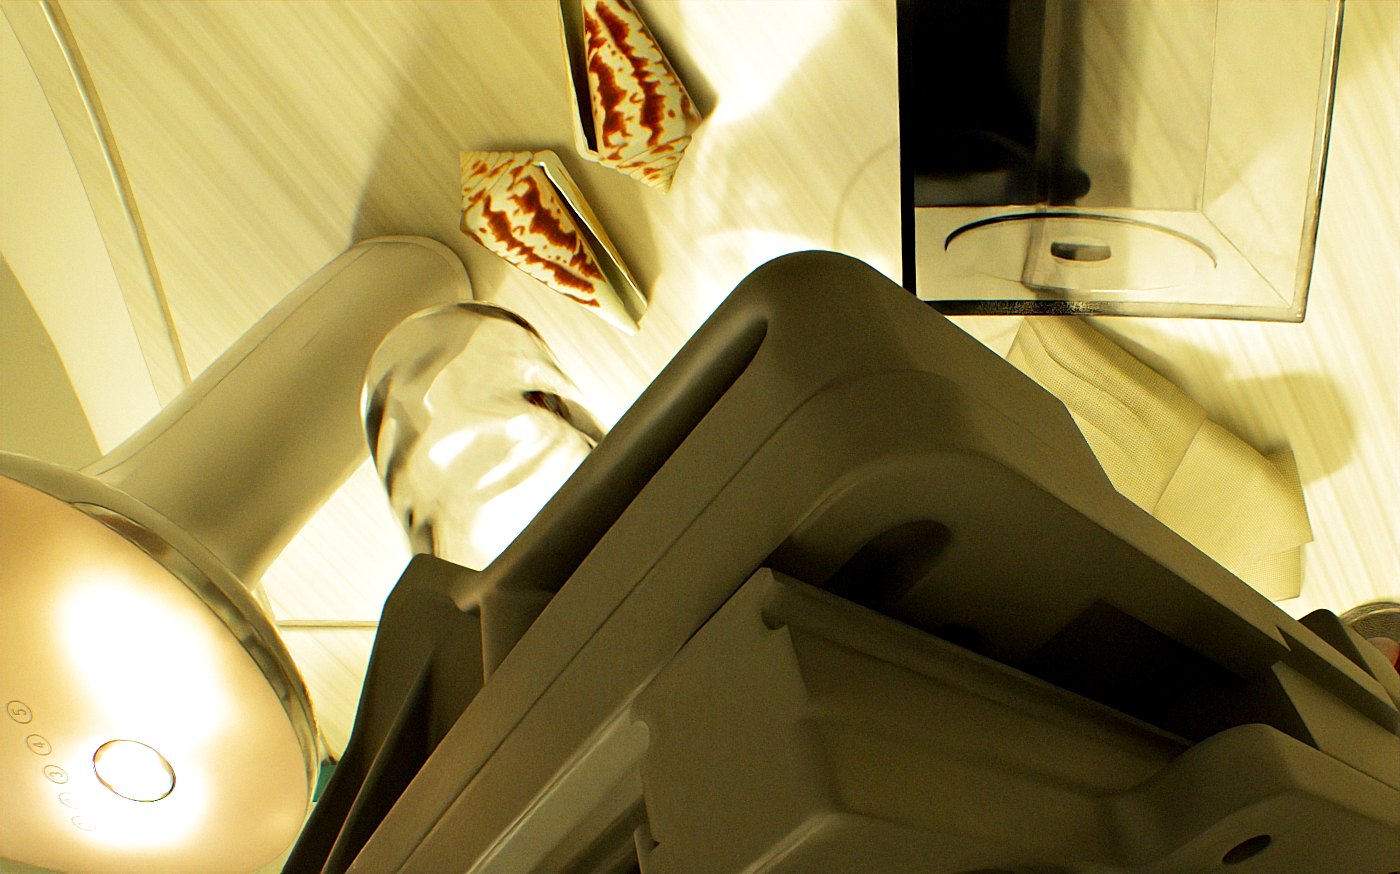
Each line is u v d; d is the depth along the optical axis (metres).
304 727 0.131
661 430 0.052
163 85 0.217
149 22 0.208
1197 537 0.276
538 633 0.051
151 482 0.146
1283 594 0.312
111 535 0.109
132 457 0.153
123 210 0.237
